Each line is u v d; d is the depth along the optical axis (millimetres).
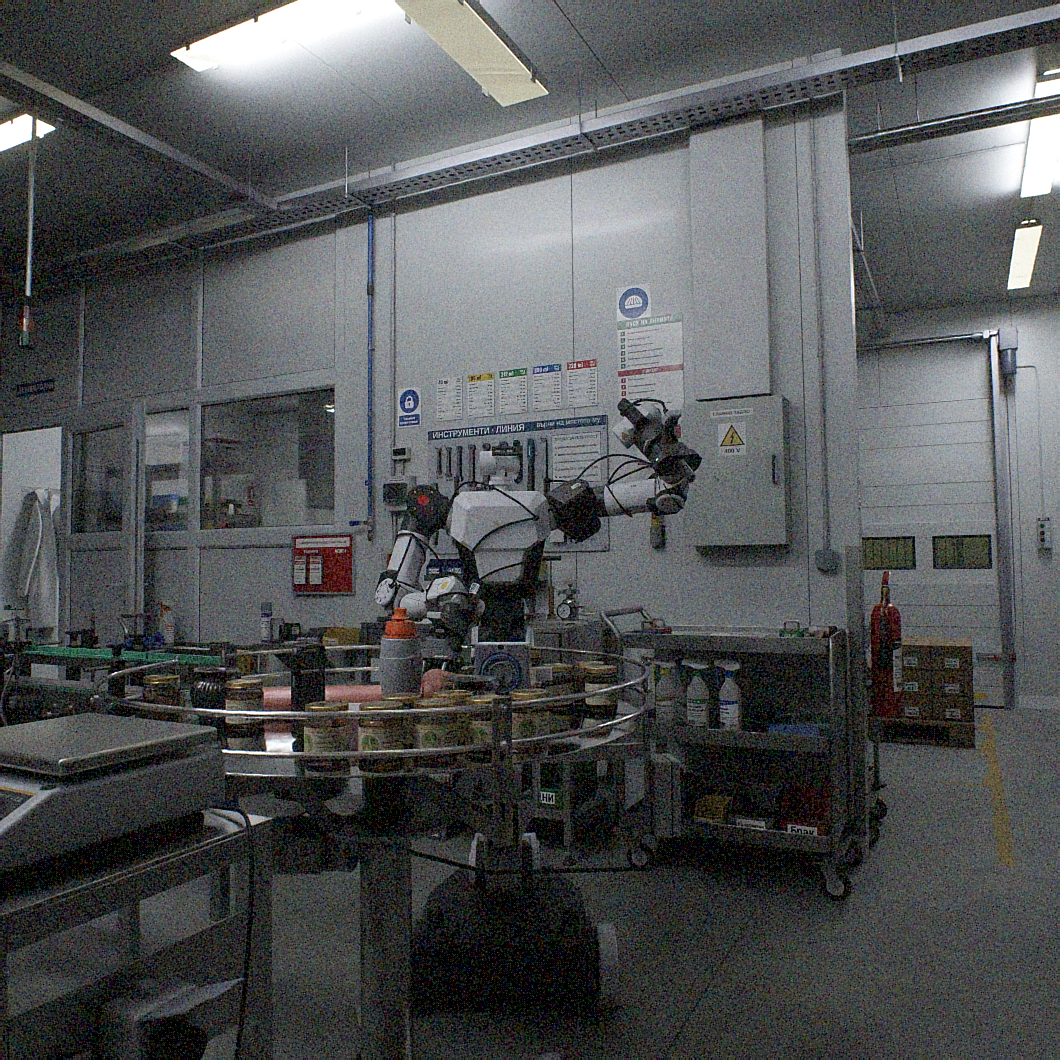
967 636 6616
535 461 3922
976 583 6603
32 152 3593
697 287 3548
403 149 4215
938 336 6753
